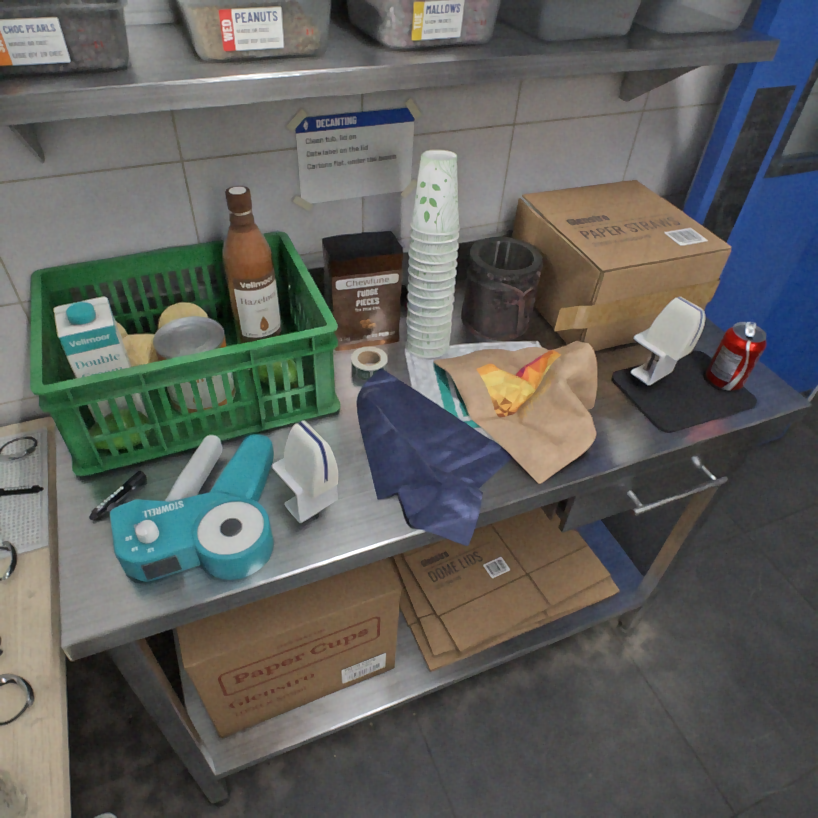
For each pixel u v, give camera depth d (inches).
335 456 36.71
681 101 49.72
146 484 34.56
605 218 44.72
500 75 32.02
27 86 25.29
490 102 43.45
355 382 41.42
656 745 59.24
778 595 71.49
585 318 42.01
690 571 73.25
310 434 28.76
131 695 60.18
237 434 36.93
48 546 38.11
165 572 30.10
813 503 81.53
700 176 49.68
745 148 47.91
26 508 39.87
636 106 48.39
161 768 55.79
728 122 46.11
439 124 43.09
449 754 57.85
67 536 31.92
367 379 41.35
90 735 57.43
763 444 88.90
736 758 58.70
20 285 39.37
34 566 37.09
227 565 29.59
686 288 43.69
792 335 70.72
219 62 28.61
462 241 49.20
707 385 42.72
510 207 50.27
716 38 36.64
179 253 39.70
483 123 44.33
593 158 50.18
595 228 43.59
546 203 45.99
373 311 42.12
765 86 44.59
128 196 38.32
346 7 35.83
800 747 59.65
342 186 43.35
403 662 55.93
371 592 45.25
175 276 43.08
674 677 64.06
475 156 45.88
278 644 43.80
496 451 37.40
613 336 44.42
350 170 42.78
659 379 42.93
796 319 68.65
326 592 45.06
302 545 32.25
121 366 33.89
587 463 37.28
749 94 44.52
